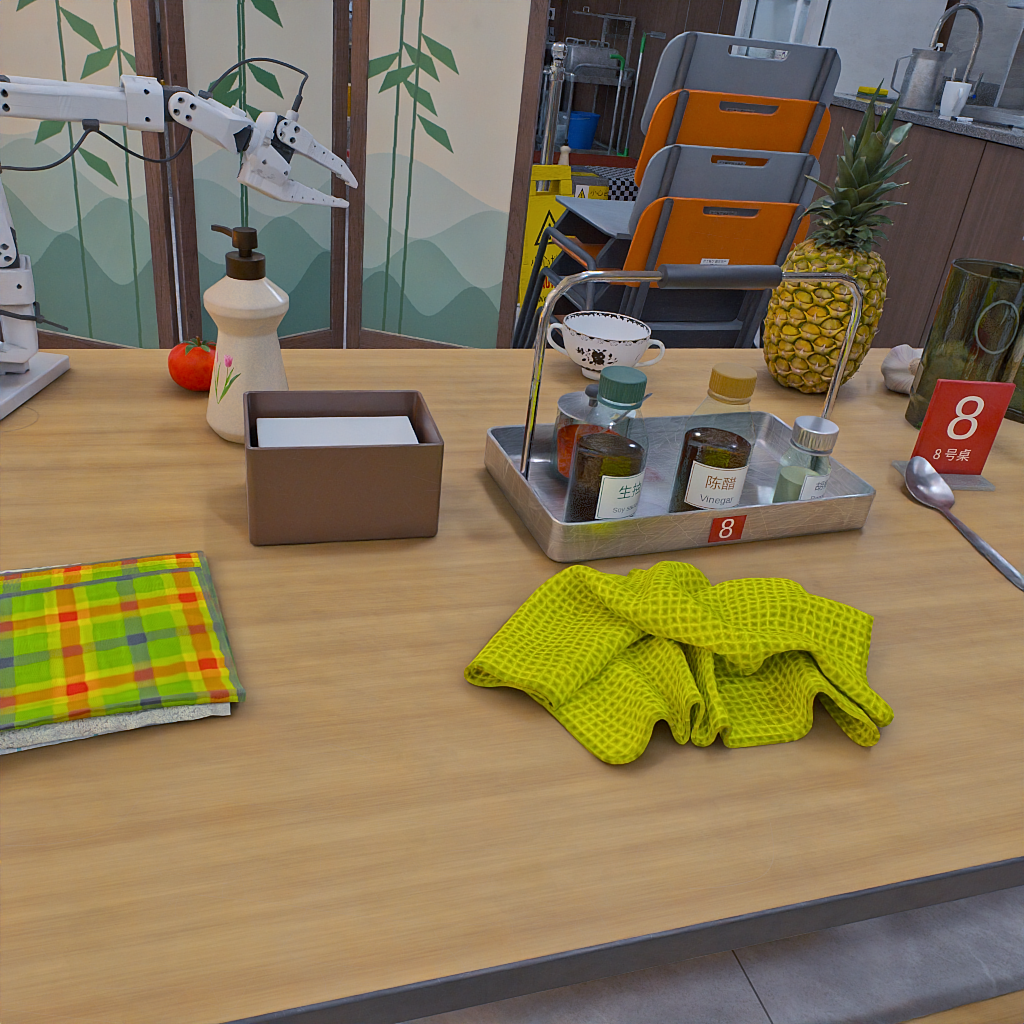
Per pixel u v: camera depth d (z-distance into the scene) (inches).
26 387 31.95
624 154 258.80
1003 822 19.46
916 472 33.47
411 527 26.65
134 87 28.84
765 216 69.60
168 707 19.25
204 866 16.48
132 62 64.36
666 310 76.42
